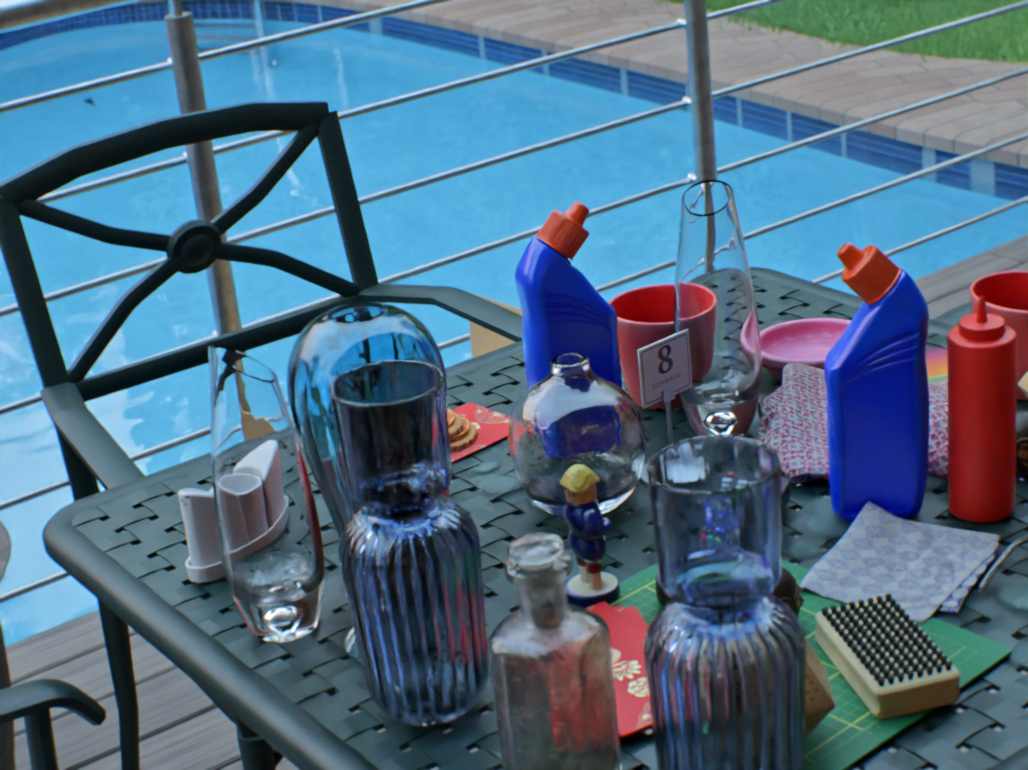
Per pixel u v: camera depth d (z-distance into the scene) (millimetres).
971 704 1295
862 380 1502
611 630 1413
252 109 2330
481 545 1586
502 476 1701
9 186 2172
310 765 1314
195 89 2802
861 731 1269
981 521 1531
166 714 2735
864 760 1247
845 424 1519
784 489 1571
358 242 2414
